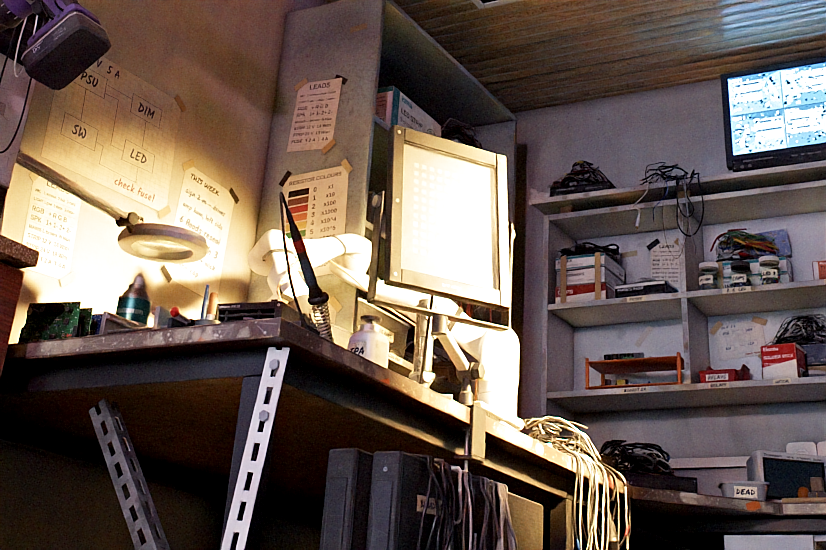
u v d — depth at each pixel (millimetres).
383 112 3461
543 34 3946
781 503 2858
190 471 2752
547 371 3703
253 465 1638
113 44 2911
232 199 3206
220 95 3249
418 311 2157
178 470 2718
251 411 1699
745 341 3670
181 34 3151
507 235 2298
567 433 3803
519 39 3984
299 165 3306
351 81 3361
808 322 3571
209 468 2726
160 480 2662
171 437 2416
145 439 2452
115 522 2619
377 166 3564
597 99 4333
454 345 2176
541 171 4301
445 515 1773
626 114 4247
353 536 1654
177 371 1794
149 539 1731
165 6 3115
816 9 3711
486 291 2207
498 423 2235
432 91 3974
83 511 2546
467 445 2141
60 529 2482
